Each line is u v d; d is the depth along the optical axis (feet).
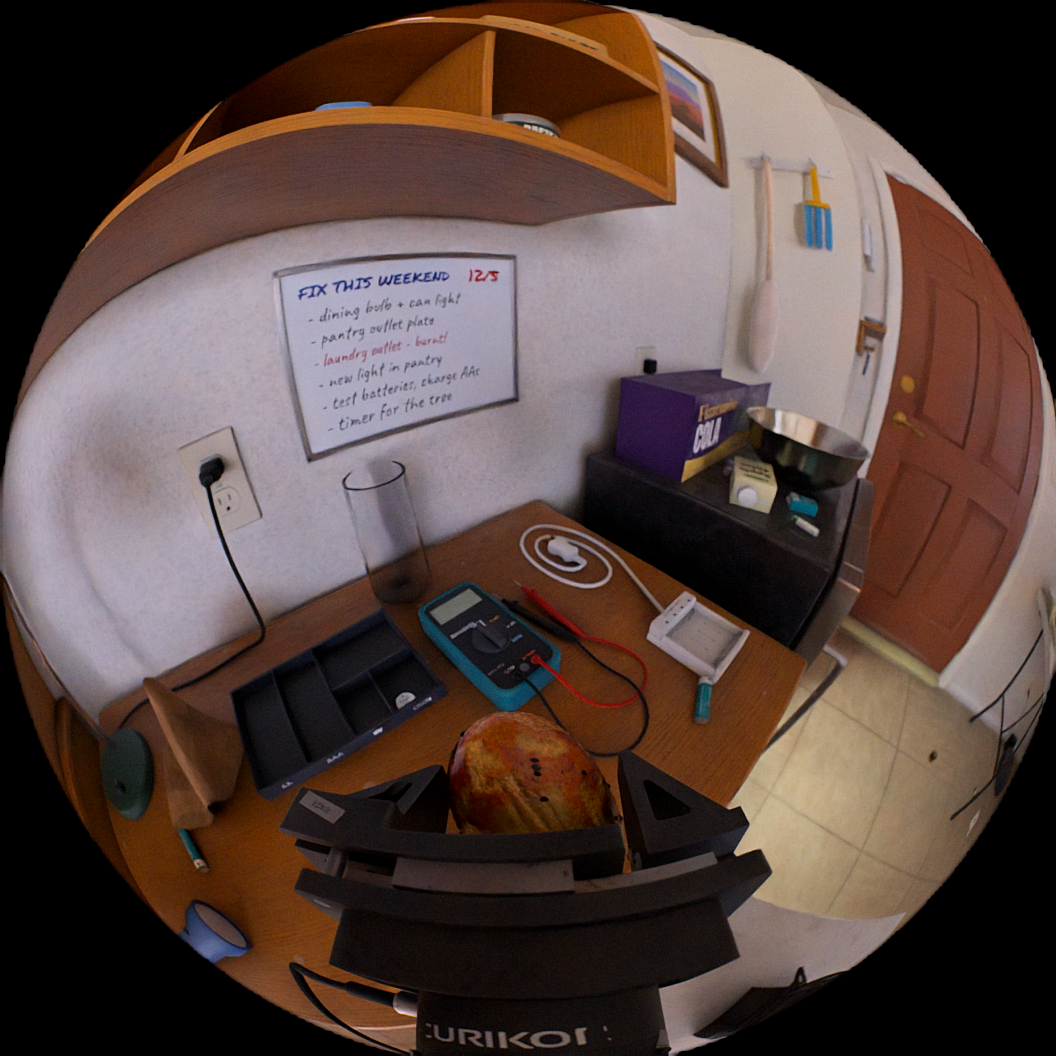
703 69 0.852
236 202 0.371
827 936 0.315
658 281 1.956
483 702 1.046
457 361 1.397
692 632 1.204
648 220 1.646
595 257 1.575
